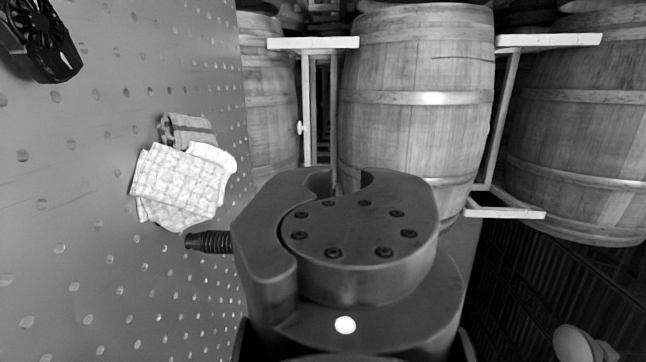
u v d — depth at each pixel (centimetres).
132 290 41.3
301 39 110.9
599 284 415.9
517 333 608.5
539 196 132.5
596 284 424.9
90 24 33.6
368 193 10.6
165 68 47.9
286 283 6.3
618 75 103.0
